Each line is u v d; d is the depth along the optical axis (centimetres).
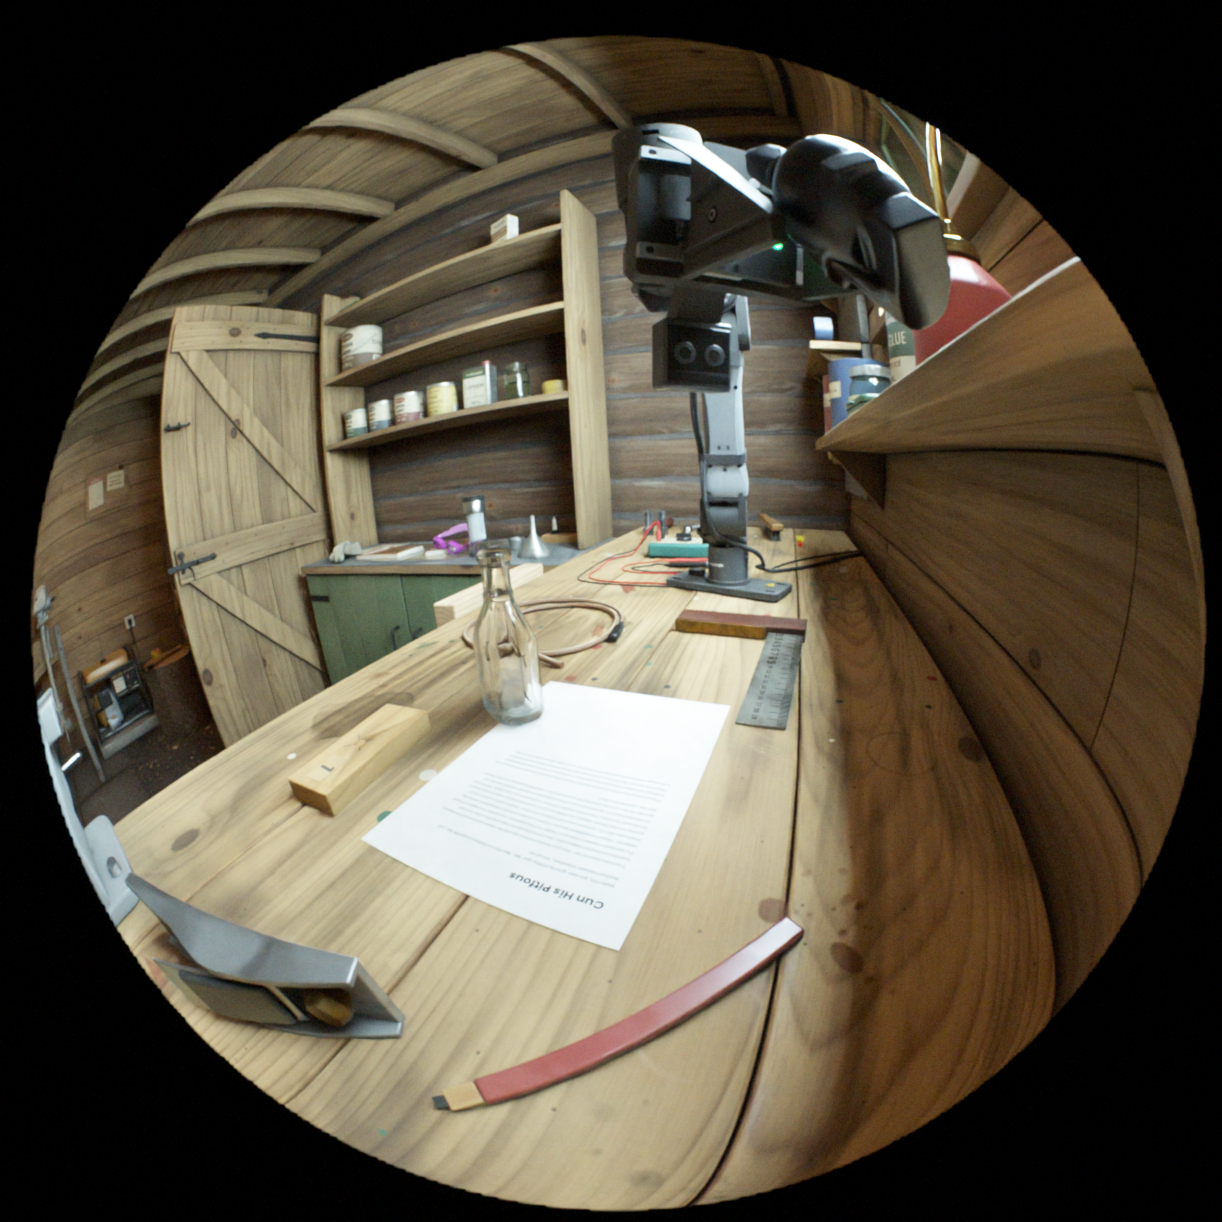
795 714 36.2
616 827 25.6
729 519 64.0
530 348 143.1
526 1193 5.1
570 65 53.2
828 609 60.6
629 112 93.4
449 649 53.9
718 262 13.9
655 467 143.8
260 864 20.4
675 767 30.8
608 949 17.7
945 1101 5.6
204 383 104.2
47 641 89.6
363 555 151.4
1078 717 17.6
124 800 120.0
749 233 11.6
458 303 144.9
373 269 151.2
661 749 33.0
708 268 14.9
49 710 11.2
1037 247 12.0
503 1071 11.2
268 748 32.8
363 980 11.6
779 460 130.2
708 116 91.0
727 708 37.8
